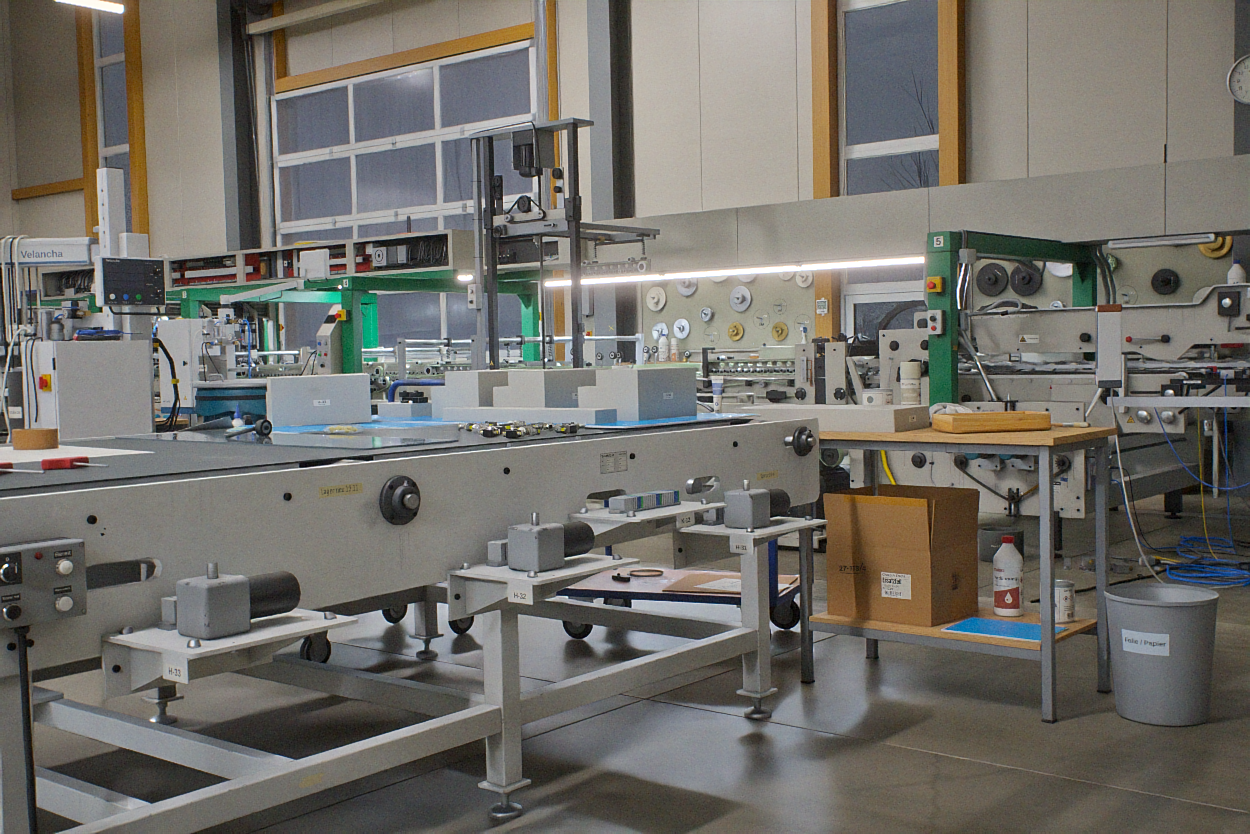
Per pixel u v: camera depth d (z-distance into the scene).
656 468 3.565
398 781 3.484
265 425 3.778
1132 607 3.840
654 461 3.559
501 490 3.129
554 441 3.552
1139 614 3.828
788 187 11.658
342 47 15.201
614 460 3.434
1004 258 7.809
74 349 5.615
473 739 3.107
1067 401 7.093
